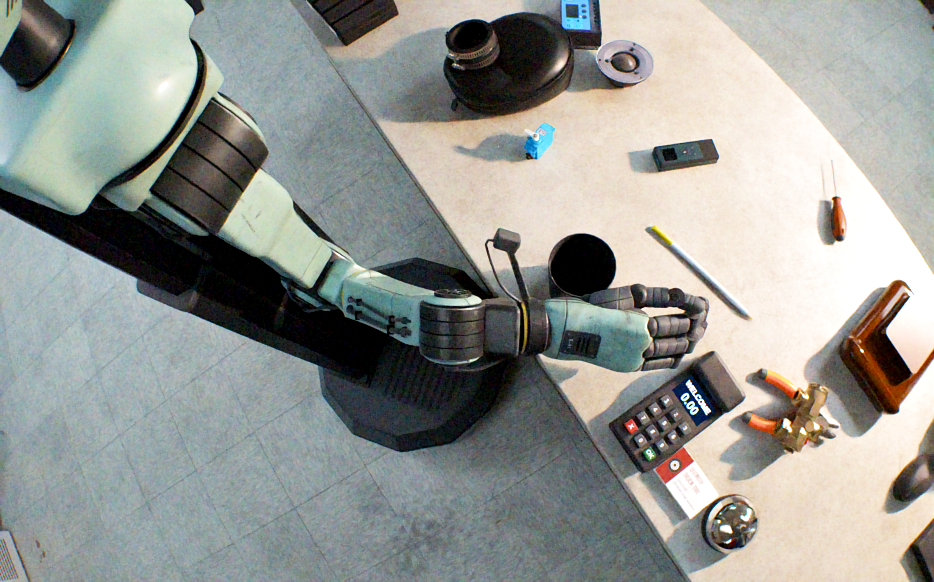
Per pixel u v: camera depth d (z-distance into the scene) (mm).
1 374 2014
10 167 265
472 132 852
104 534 1757
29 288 2111
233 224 527
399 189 1979
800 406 651
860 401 677
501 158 834
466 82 796
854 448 661
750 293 740
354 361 1405
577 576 1577
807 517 646
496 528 1646
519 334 589
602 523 1614
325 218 1984
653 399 685
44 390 1956
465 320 570
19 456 1889
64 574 1723
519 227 802
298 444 1780
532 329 583
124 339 1963
